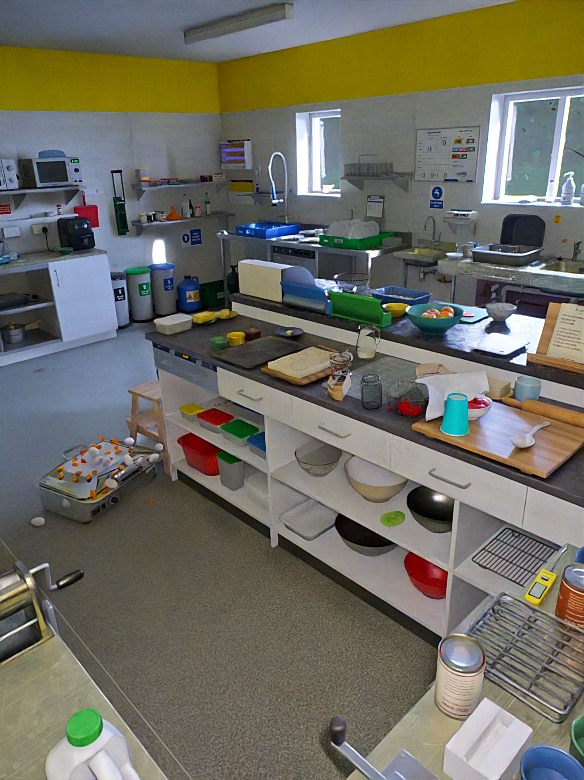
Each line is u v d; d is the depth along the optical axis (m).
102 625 2.352
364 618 2.338
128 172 6.261
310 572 2.602
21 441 3.900
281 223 6.444
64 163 5.417
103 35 4.878
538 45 4.179
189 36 4.812
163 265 6.528
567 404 2.040
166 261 6.866
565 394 2.052
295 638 2.255
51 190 5.378
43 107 5.521
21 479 3.440
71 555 2.770
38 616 1.116
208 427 3.052
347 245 5.253
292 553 2.719
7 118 5.333
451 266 4.487
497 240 4.818
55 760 0.702
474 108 4.642
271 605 2.422
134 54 5.871
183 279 7.094
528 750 0.844
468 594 2.124
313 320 2.882
